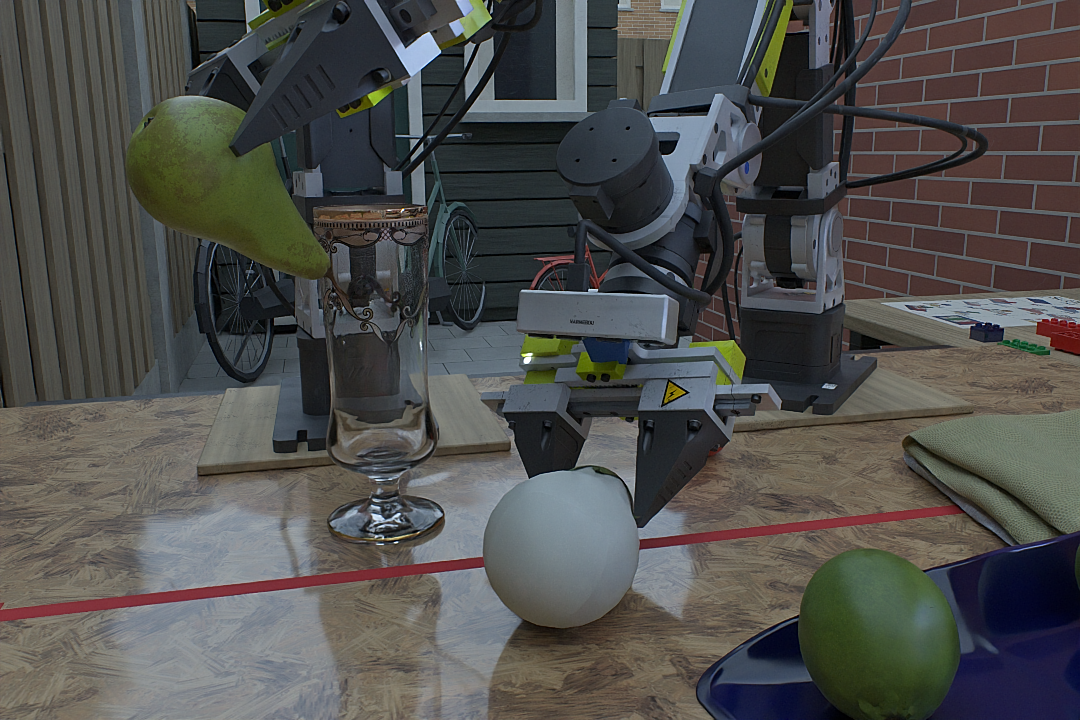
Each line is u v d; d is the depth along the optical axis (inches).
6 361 74.26
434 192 192.86
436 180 195.19
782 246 32.98
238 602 19.53
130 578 20.69
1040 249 83.72
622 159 21.32
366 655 17.42
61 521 23.95
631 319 20.33
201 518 24.05
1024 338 53.54
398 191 29.70
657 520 23.60
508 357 183.48
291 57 14.23
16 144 79.52
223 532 23.14
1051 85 81.34
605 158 21.58
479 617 18.79
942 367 39.53
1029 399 34.42
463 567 21.04
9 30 79.53
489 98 208.73
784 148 32.19
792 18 30.91
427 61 14.73
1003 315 60.69
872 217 108.75
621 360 21.91
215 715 15.61
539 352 23.90
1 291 73.54
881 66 105.28
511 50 207.76
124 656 17.48
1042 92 82.39
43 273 84.97
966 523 23.20
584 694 16.10
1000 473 22.72
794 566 20.93
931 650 13.75
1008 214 87.34
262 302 162.38
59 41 95.42
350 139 28.98
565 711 15.62
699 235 24.15
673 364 21.54
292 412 31.04
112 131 118.12
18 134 80.22
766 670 16.30
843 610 14.19
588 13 210.25
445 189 211.34
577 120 209.28
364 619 18.76
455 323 201.94
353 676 16.73
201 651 17.63
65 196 95.20
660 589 19.91
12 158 78.67
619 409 22.54
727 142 24.28
